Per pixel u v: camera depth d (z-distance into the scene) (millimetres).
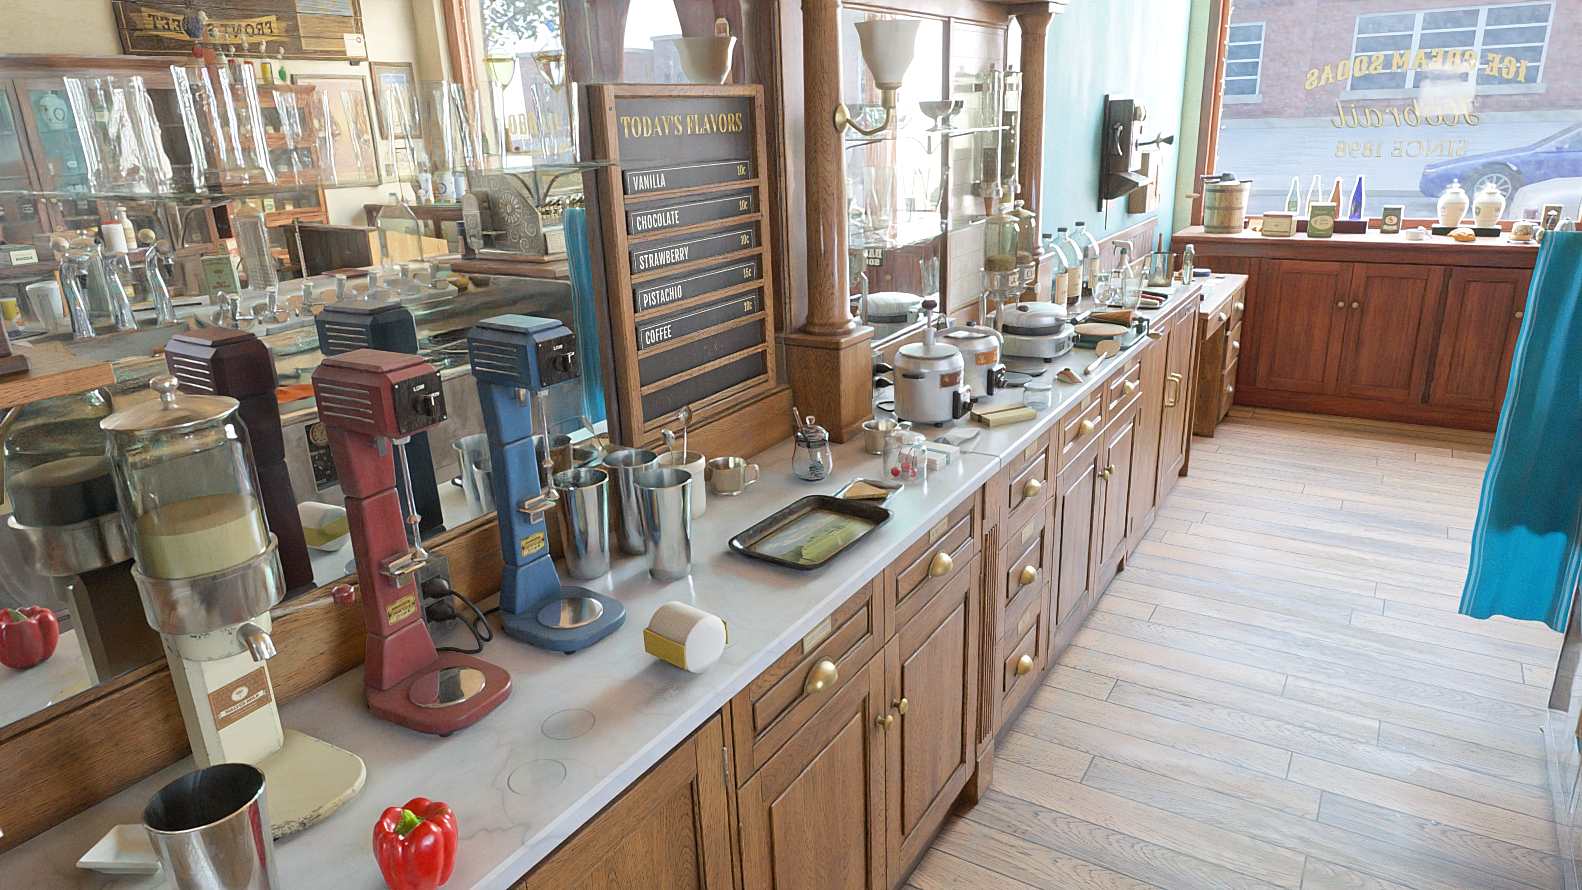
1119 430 3271
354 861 1071
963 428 2441
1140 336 3253
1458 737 2681
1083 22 4037
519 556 1526
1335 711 2814
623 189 1793
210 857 880
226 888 898
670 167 1880
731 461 2112
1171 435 4210
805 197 2280
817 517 1928
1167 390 3960
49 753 1124
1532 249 4705
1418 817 2391
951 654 2203
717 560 1765
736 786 1488
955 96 2983
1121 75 4613
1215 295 4710
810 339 2315
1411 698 2861
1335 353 5296
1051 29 3729
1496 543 2602
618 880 1269
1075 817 2435
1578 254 2345
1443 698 2855
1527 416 2484
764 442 2321
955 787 2350
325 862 1071
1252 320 5486
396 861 987
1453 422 5112
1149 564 3750
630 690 1373
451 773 1211
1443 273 4952
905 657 1994
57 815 1141
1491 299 4868
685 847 1392
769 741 1551
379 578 1311
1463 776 2528
